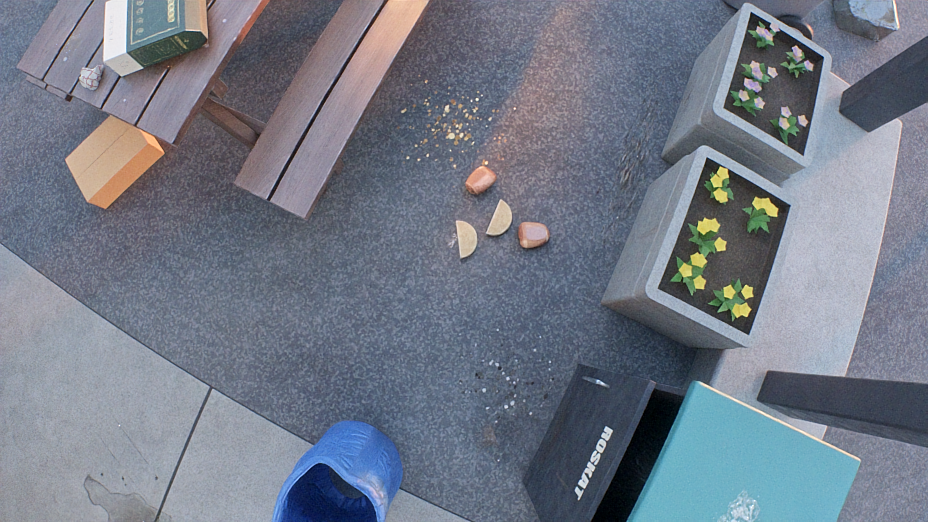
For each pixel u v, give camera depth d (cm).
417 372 182.9
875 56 203.2
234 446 178.5
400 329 184.8
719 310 140.0
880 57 203.2
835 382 123.2
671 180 162.2
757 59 157.1
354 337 184.3
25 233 188.7
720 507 83.5
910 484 176.2
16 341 182.4
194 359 182.7
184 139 194.0
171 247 188.2
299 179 147.6
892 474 176.9
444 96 196.5
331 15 201.4
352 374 182.6
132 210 190.1
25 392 179.6
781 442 85.1
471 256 188.4
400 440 179.7
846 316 164.4
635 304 157.4
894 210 192.5
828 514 83.0
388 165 192.7
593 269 188.0
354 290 186.5
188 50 121.7
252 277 186.9
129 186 191.4
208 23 123.5
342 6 155.3
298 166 148.1
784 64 155.3
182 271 187.0
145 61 119.3
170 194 191.0
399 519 175.7
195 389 181.1
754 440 85.2
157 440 178.3
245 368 182.5
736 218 149.5
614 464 109.7
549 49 199.6
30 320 183.6
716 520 83.2
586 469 123.0
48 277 186.3
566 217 190.5
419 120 195.1
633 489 129.3
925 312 186.4
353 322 185.0
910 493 175.6
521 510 176.5
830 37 203.7
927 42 128.0
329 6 202.0
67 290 185.6
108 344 182.9
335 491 176.5
